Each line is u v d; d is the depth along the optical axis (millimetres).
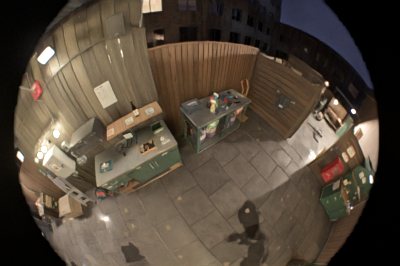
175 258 968
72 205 849
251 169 2065
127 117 1239
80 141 720
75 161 967
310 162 1963
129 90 1085
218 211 1582
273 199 1591
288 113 2135
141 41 757
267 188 1763
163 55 1130
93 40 397
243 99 2071
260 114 3037
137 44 757
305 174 1781
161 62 1194
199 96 2071
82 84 607
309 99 1427
